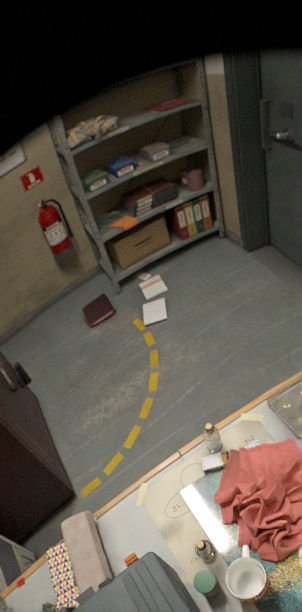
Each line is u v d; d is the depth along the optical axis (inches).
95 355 90.34
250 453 41.64
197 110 64.27
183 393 85.75
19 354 92.64
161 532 39.47
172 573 34.91
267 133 61.22
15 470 59.74
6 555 60.90
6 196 57.58
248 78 48.37
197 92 57.64
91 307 94.45
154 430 83.16
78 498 78.95
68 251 82.17
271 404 43.33
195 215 91.07
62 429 84.11
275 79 47.44
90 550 36.29
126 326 92.86
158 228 89.10
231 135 65.00
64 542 39.16
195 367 87.81
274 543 37.41
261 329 90.86
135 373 87.93
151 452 81.63
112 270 89.39
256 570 37.67
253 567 37.41
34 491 67.27
